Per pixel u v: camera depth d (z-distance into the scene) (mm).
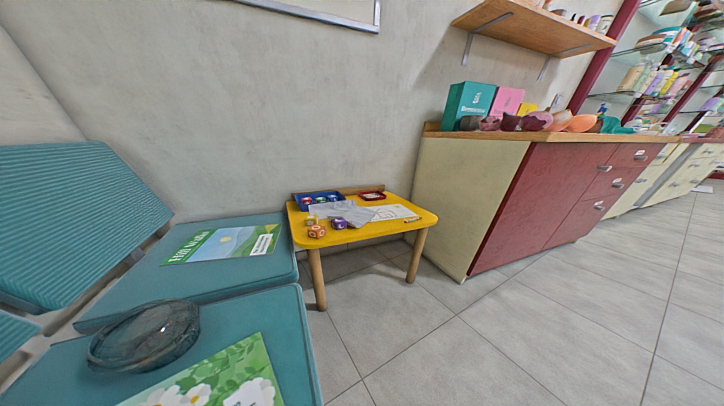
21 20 433
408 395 544
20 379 278
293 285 459
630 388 569
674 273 1065
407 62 780
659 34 982
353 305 826
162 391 265
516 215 748
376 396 541
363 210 771
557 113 634
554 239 1077
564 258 1177
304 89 698
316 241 564
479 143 715
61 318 418
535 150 574
